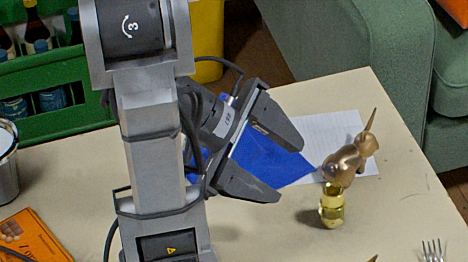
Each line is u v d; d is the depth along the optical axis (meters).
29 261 1.154
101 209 1.236
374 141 1.274
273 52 2.594
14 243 1.179
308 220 1.238
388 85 1.836
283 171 1.284
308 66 2.113
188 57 0.830
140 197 0.940
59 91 2.272
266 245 1.208
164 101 0.827
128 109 0.822
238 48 2.600
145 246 1.012
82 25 0.789
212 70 2.473
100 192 1.255
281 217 1.239
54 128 2.321
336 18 1.860
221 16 2.357
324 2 1.900
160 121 0.843
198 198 0.987
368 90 1.404
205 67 2.456
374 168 1.301
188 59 0.831
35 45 2.182
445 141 2.052
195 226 1.012
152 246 1.014
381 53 1.774
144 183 0.920
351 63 1.849
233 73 2.532
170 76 0.830
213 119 1.095
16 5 2.357
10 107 2.241
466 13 1.940
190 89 0.933
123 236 0.995
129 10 0.799
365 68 1.436
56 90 2.262
